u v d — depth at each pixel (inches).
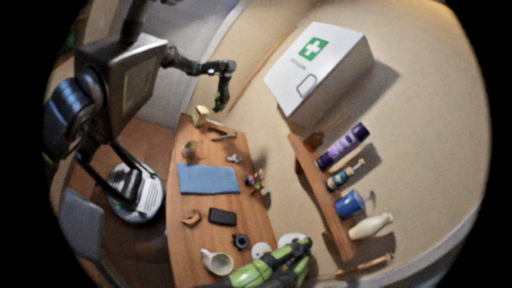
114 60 4.50
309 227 18.71
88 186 15.17
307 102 19.27
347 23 20.80
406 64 11.24
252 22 34.06
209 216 17.86
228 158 29.27
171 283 17.11
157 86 41.38
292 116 20.61
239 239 17.82
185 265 10.39
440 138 6.96
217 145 30.46
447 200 4.26
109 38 4.43
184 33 31.70
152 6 18.61
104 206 17.56
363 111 17.05
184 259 10.99
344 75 16.96
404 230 7.92
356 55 14.54
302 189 22.19
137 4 3.92
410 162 10.23
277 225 23.66
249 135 39.85
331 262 13.36
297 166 20.08
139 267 14.23
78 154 7.45
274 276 3.16
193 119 29.15
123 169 24.90
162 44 10.67
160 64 13.33
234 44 38.52
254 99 43.34
